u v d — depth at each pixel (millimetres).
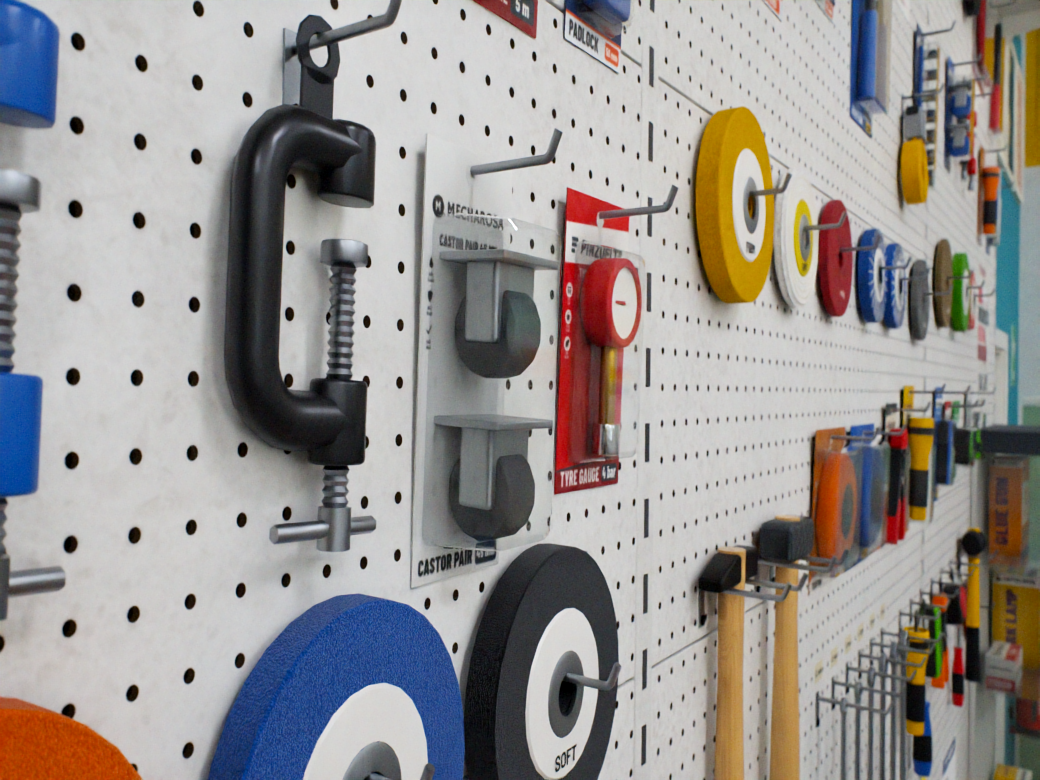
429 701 438
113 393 328
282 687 360
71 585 315
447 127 490
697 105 789
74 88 315
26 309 301
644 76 693
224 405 369
